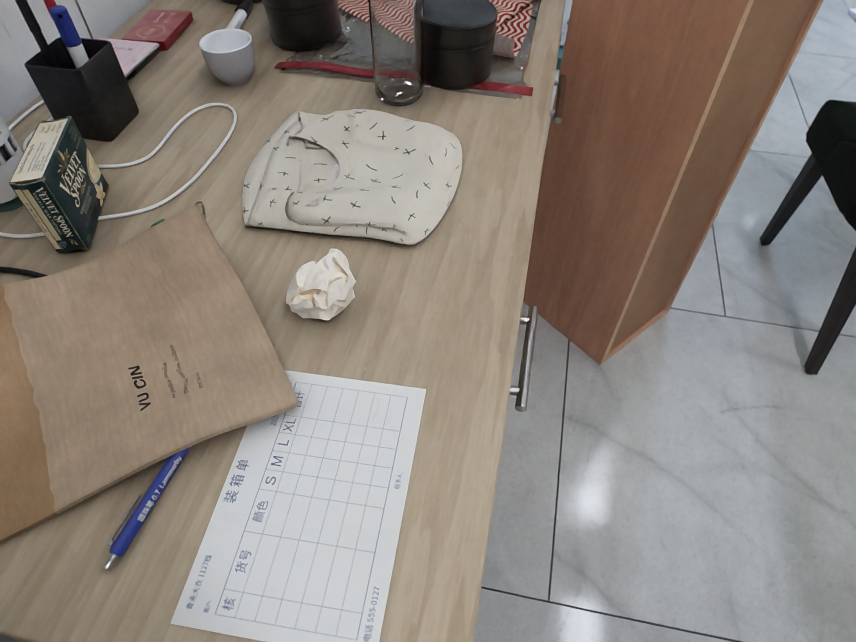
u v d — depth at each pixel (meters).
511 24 0.921
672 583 1.110
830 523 1.181
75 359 0.503
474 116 0.759
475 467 0.453
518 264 0.591
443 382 0.502
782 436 1.305
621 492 1.224
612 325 1.312
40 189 0.534
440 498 0.437
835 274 1.621
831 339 1.343
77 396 0.484
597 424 1.325
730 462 1.266
